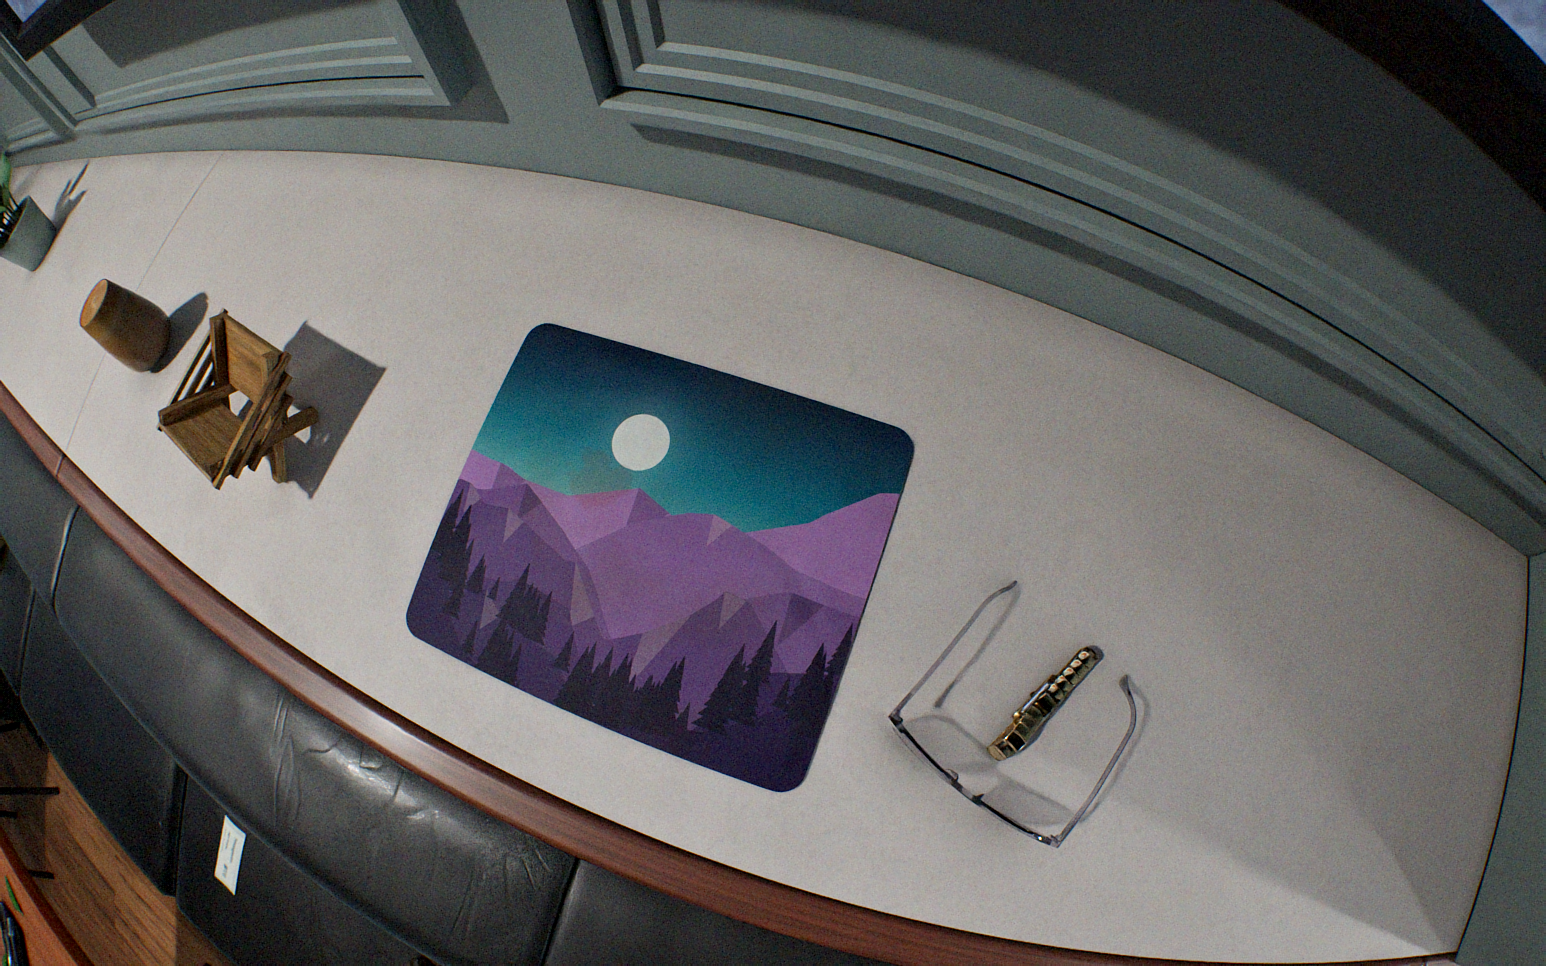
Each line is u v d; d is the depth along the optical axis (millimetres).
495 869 437
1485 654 416
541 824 403
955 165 383
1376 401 408
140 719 462
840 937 383
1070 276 463
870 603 445
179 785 775
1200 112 277
